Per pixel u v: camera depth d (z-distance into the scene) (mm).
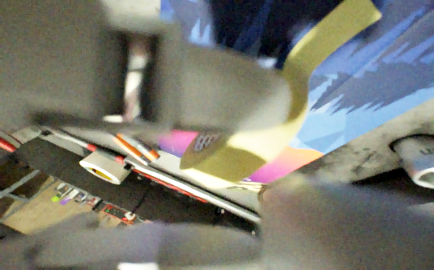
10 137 380
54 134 404
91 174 514
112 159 377
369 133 131
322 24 91
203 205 474
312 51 97
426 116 109
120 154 383
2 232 341
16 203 1752
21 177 1941
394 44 88
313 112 134
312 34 94
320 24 91
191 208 516
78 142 391
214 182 82
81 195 1827
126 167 356
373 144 138
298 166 193
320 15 90
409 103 106
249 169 69
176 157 293
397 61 93
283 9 93
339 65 104
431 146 107
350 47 95
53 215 1757
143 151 262
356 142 142
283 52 109
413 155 110
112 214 1594
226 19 107
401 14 80
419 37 83
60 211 1798
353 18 86
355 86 110
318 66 108
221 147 66
